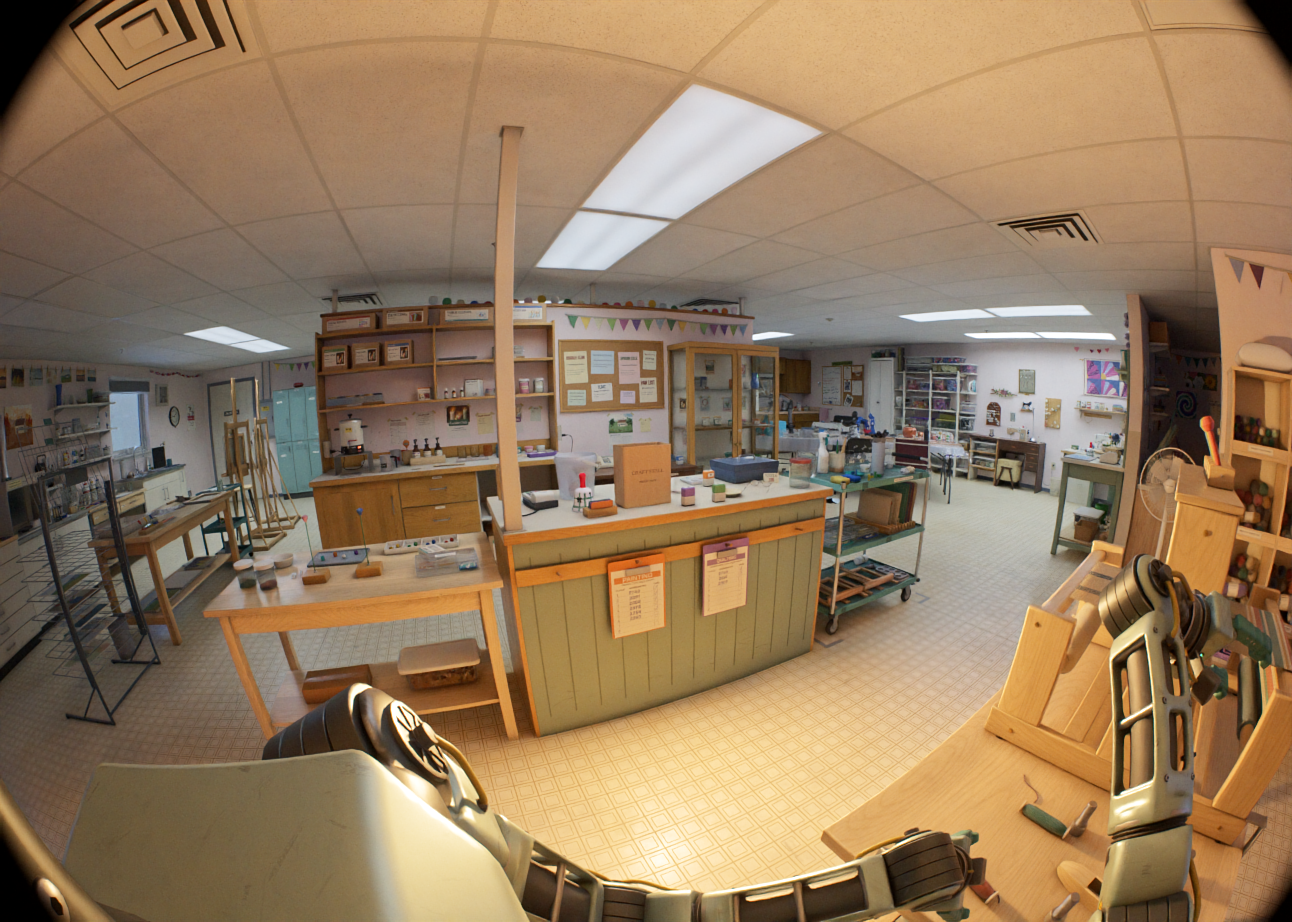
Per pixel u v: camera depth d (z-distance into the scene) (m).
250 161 0.943
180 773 0.083
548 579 1.593
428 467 3.000
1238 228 0.637
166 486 3.549
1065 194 1.256
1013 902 0.308
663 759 1.578
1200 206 0.732
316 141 1.013
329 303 3.207
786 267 3.295
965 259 2.519
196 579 2.284
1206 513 0.325
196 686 1.462
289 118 0.824
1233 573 1.017
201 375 5.127
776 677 2.100
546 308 3.662
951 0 0.513
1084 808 0.373
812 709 1.826
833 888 0.283
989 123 0.987
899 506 2.603
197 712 1.286
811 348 9.770
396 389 3.232
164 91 0.368
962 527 4.262
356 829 0.096
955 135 1.132
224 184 0.993
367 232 1.969
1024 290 2.942
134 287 1.371
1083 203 1.262
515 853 0.248
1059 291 2.708
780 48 0.871
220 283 1.970
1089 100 0.627
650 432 4.265
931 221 1.999
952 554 3.537
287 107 0.765
